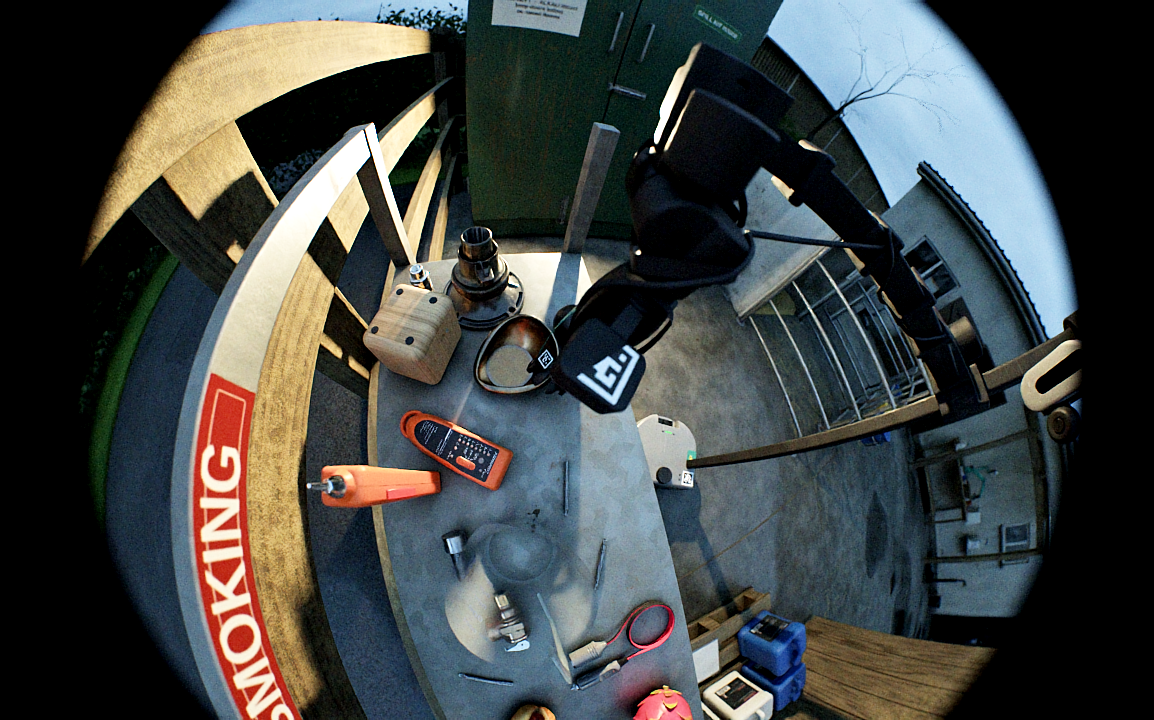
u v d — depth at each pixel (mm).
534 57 561
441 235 1039
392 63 839
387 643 529
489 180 1082
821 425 1556
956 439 1434
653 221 105
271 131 658
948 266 1377
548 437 343
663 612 265
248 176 91
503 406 346
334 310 309
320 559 592
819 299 1802
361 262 1208
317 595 124
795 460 1346
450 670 175
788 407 1522
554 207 1357
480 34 421
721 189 80
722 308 1748
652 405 1258
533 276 455
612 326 159
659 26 450
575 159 1081
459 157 1446
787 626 577
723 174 74
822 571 1027
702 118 61
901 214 1954
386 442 284
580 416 366
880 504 1430
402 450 287
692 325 1574
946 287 2373
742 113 51
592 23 447
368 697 353
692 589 900
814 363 1875
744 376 1514
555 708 173
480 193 1138
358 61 153
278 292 105
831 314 2418
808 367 1811
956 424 1472
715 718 376
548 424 351
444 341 306
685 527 1030
